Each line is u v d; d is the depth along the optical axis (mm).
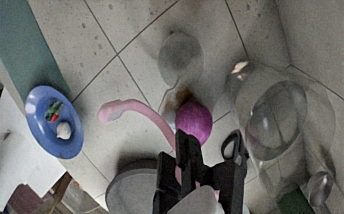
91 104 316
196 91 313
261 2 252
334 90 186
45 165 524
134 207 404
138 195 385
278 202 436
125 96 312
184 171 139
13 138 445
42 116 310
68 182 1070
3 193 337
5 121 450
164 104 320
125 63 289
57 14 247
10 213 1203
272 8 255
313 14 170
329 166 265
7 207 1161
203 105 296
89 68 289
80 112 322
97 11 252
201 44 280
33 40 258
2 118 445
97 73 293
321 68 201
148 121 334
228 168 106
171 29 270
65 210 1719
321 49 184
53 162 517
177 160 148
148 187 375
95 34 267
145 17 261
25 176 449
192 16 262
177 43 279
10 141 433
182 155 152
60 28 257
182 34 273
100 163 374
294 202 382
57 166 524
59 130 307
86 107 318
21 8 231
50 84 293
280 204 424
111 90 307
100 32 266
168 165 182
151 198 390
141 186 373
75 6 246
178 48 282
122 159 370
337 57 156
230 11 259
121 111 182
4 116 442
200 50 284
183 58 289
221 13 261
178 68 295
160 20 264
